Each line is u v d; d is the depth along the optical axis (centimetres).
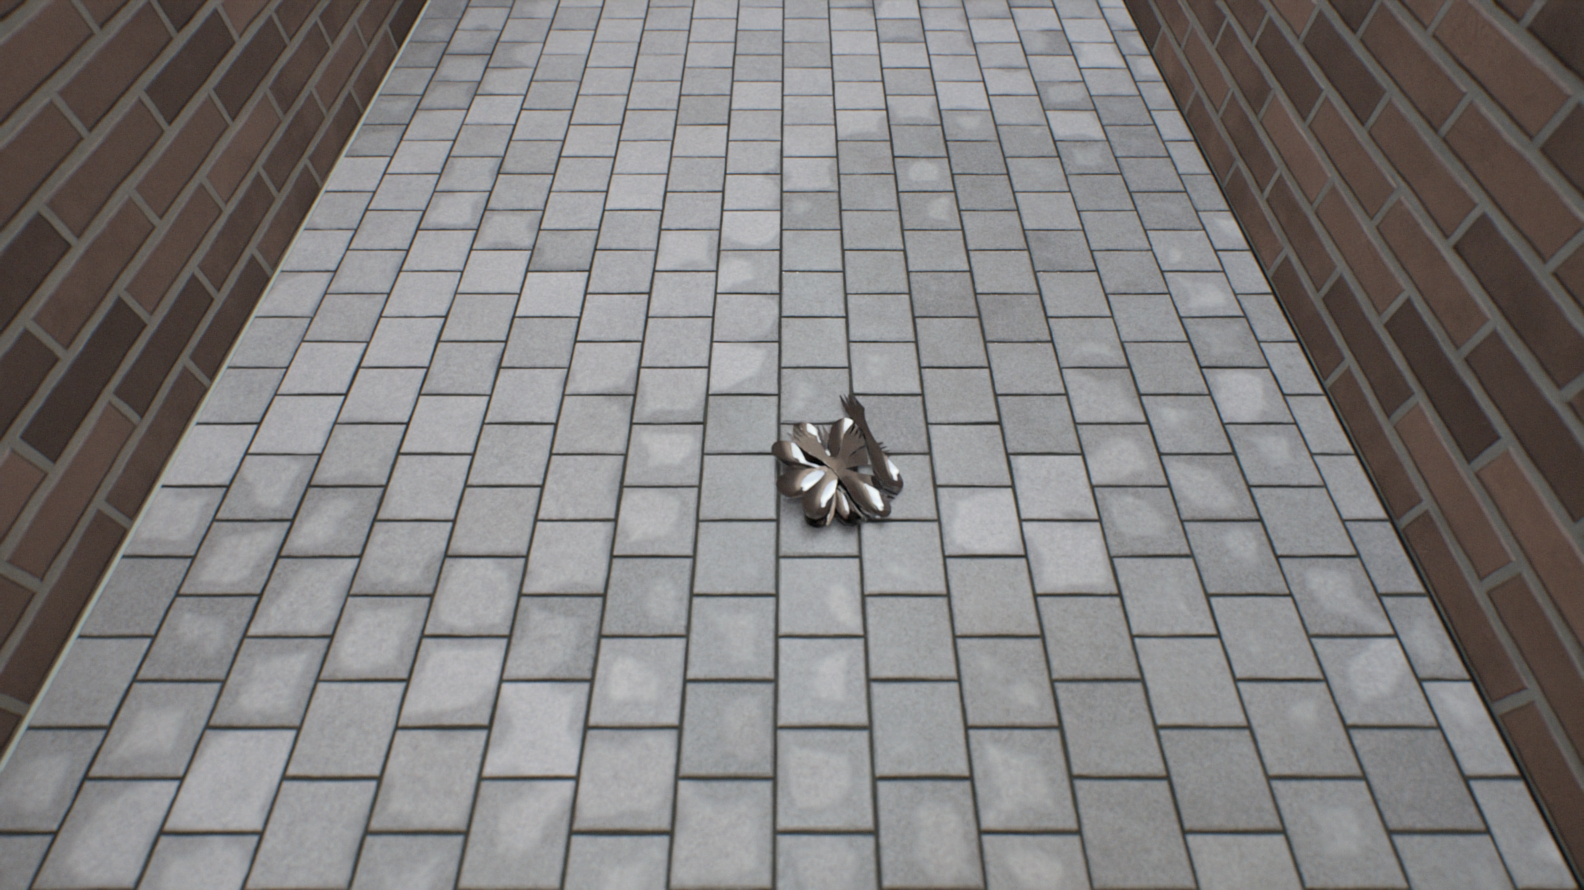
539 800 77.5
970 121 146.3
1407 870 74.1
